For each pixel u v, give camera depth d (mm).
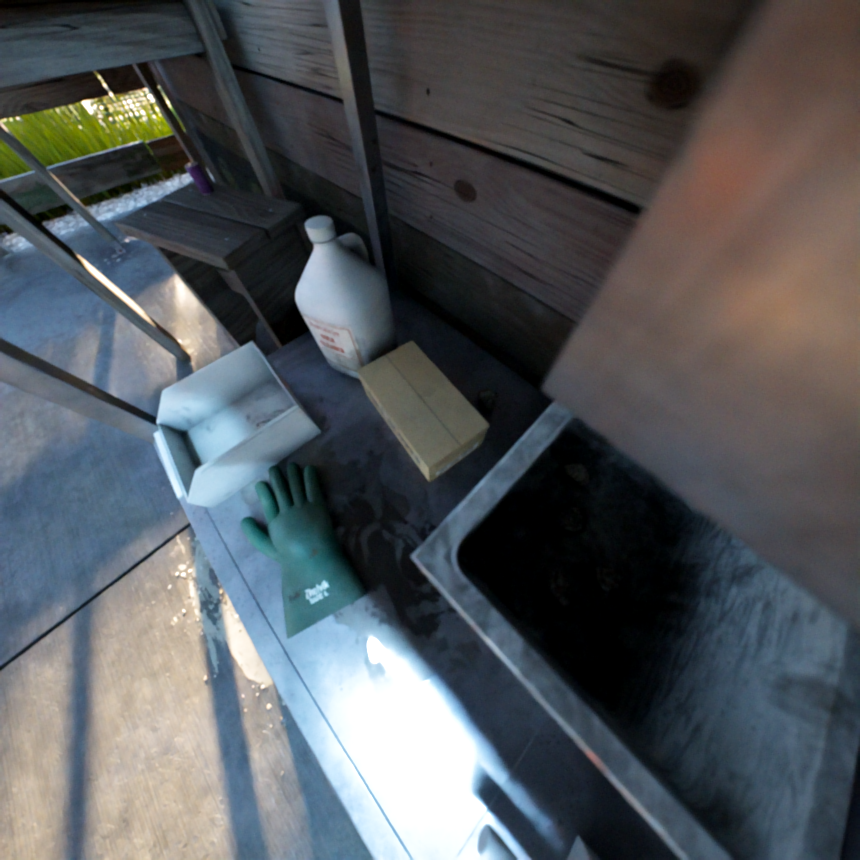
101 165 1337
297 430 481
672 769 214
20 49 439
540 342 571
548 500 472
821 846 143
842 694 176
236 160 1147
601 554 431
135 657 562
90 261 1267
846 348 60
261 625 385
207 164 1491
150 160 1444
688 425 102
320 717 338
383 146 530
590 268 401
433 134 444
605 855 282
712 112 53
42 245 578
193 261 720
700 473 110
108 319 1068
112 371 939
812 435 74
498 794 306
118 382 916
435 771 316
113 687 536
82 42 474
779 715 190
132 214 605
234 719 520
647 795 155
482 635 197
